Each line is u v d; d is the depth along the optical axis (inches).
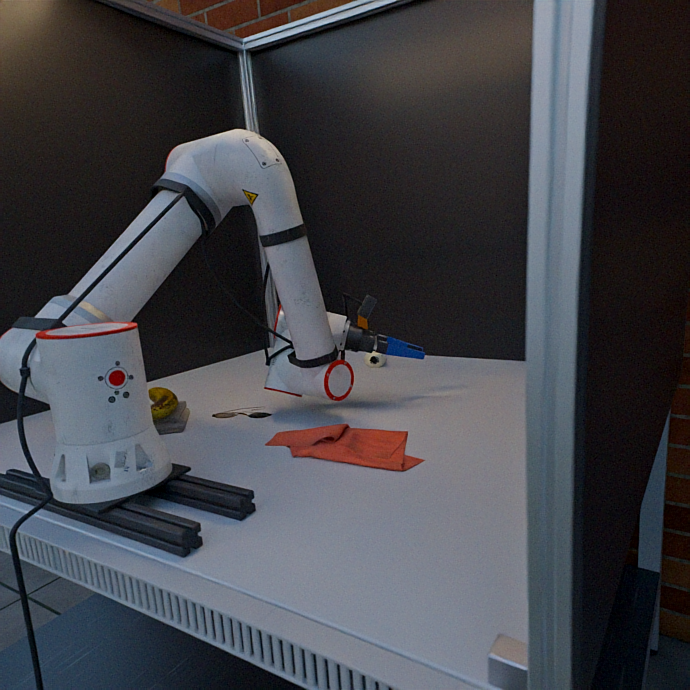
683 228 36.86
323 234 67.30
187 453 37.62
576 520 14.33
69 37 50.41
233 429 41.86
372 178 62.10
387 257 63.32
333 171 64.56
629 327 19.06
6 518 30.49
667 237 27.97
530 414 14.30
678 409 52.54
